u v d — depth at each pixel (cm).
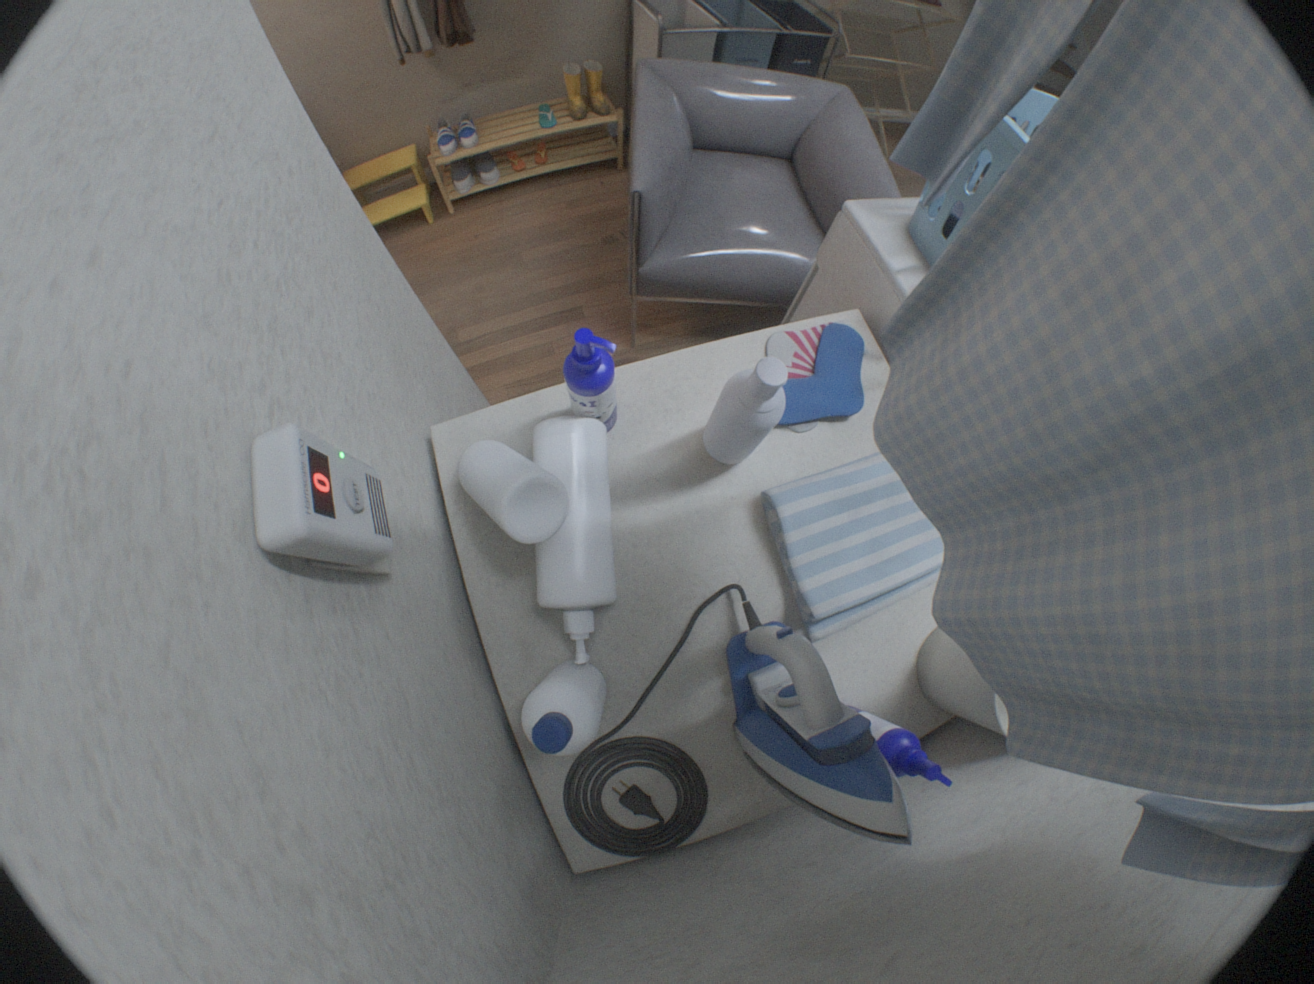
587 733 34.3
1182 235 7.8
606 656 50.2
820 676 33.5
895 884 26.9
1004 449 20.9
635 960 27.1
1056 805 24.7
